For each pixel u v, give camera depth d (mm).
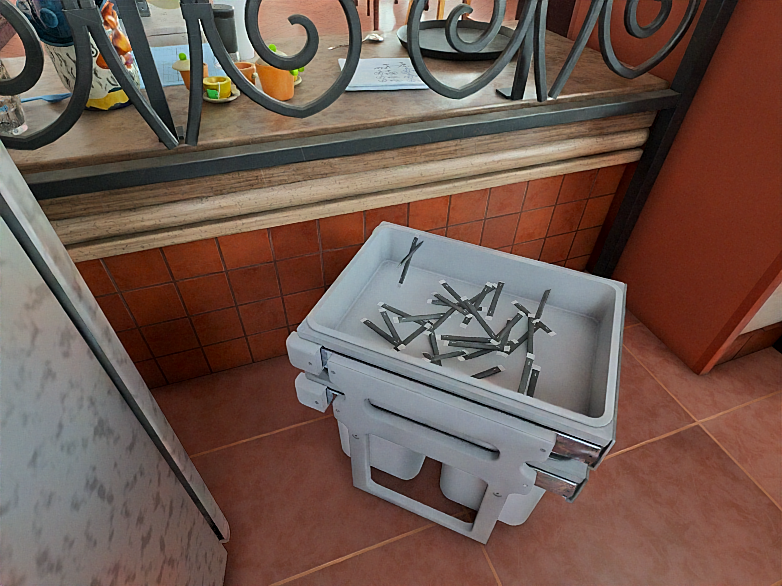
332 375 706
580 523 910
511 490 709
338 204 942
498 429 621
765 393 1148
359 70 1002
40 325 366
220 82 877
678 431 1065
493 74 829
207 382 1146
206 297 1005
